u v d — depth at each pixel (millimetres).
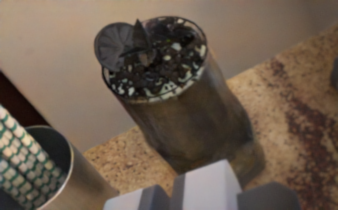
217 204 64
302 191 454
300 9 756
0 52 689
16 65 708
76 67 733
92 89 765
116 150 560
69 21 683
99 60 405
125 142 561
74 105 777
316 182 453
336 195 438
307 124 489
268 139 497
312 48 534
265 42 782
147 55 391
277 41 786
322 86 505
